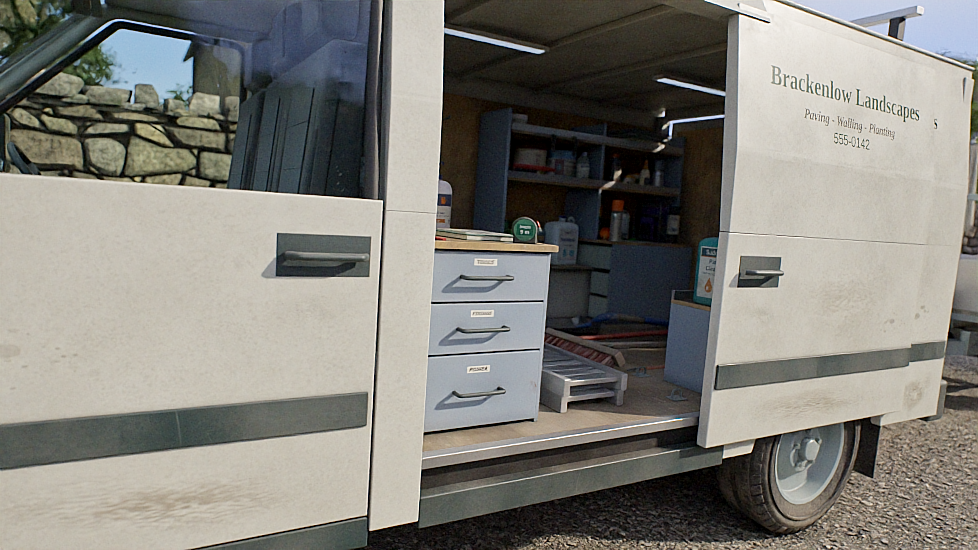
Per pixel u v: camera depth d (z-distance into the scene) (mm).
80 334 1127
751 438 2072
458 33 2456
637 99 3658
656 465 1923
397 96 1371
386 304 1414
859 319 2305
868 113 2216
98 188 1113
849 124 2158
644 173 3847
